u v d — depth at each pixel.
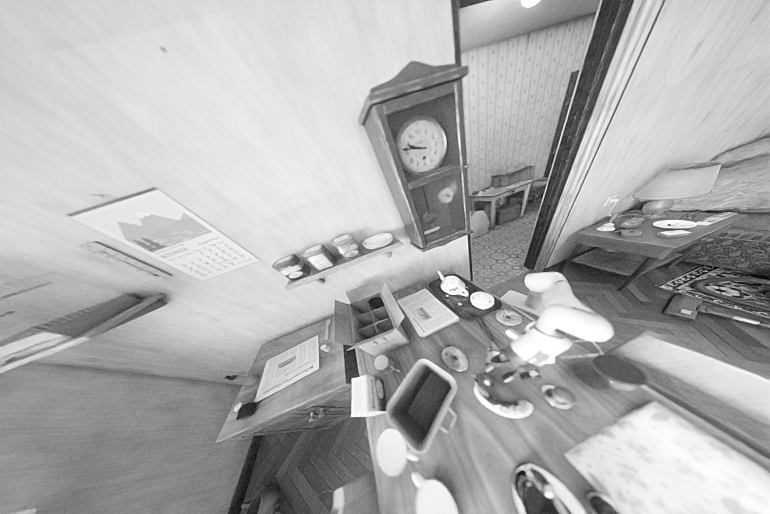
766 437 0.594
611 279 1.293
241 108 0.402
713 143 1.116
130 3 0.292
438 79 0.381
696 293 1.037
